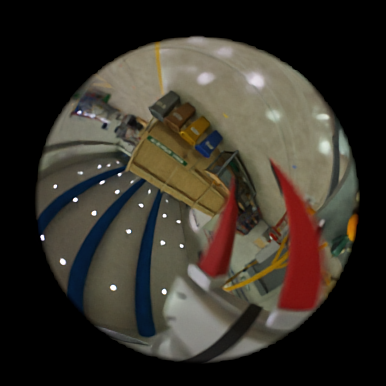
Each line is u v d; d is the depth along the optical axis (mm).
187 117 1025
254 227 4966
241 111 538
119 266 2880
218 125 1113
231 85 254
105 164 7675
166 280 4515
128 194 7297
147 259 4150
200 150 1748
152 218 7746
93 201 3874
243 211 3663
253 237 4652
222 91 383
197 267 50
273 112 268
